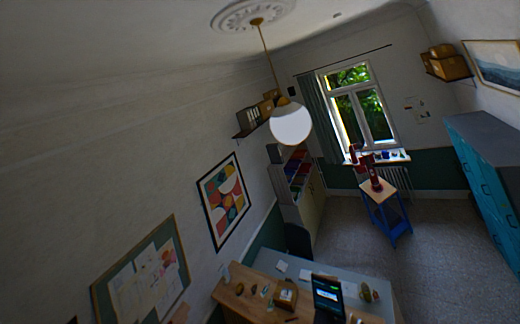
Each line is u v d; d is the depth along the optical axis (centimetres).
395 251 205.5
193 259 147.6
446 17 184.3
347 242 237.3
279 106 105.2
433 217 228.2
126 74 148.1
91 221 108.9
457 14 161.5
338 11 189.9
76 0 47.5
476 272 160.7
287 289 129.7
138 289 112.4
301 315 115.6
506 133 135.8
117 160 133.6
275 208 257.2
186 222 155.9
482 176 138.7
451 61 183.7
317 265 168.5
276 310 122.5
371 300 128.8
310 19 183.4
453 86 235.9
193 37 116.5
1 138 92.1
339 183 331.9
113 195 123.2
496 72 135.8
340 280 149.6
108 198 120.3
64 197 103.5
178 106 197.0
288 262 180.3
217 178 200.2
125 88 155.6
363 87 331.7
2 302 74.1
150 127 164.0
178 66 190.9
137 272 115.6
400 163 280.3
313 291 117.5
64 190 104.6
